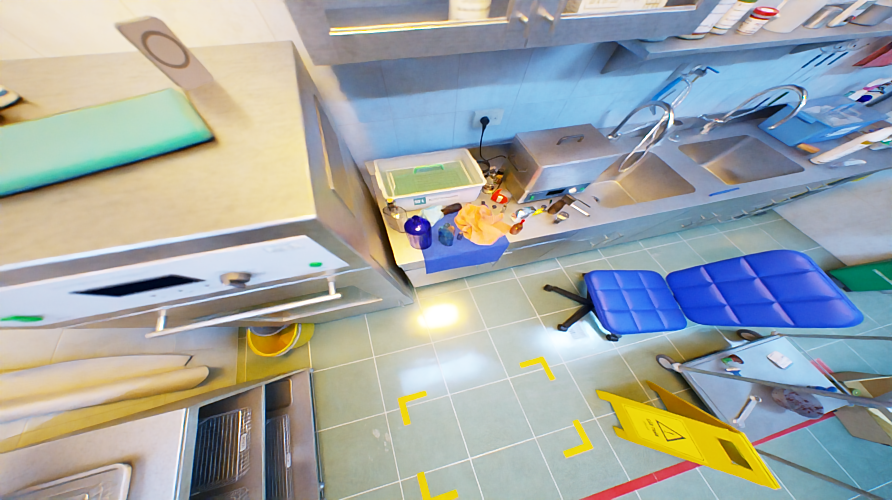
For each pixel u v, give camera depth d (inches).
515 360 59.91
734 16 27.57
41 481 22.96
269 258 14.87
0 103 15.07
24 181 11.57
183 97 15.83
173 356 44.44
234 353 58.71
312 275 20.22
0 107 15.18
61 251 10.39
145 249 11.01
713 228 81.76
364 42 16.50
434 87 31.03
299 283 21.57
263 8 20.64
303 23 14.84
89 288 13.26
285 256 15.13
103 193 12.04
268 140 14.33
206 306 21.85
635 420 48.76
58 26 19.01
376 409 54.24
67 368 31.48
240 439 34.12
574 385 57.47
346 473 48.76
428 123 36.32
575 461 50.48
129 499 22.49
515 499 47.40
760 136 52.59
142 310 18.93
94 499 22.33
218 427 36.49
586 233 47.83
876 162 49.07
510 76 31.98
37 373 29.12
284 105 16.15
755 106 51.78
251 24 21.43
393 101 31.61
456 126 38.13
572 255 75.29
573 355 60.78
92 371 34.18
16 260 10.14
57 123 13.74
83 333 35.03
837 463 51.25
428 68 28.58
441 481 48.47
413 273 46.95
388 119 34.07
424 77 29.50
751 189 44.46
